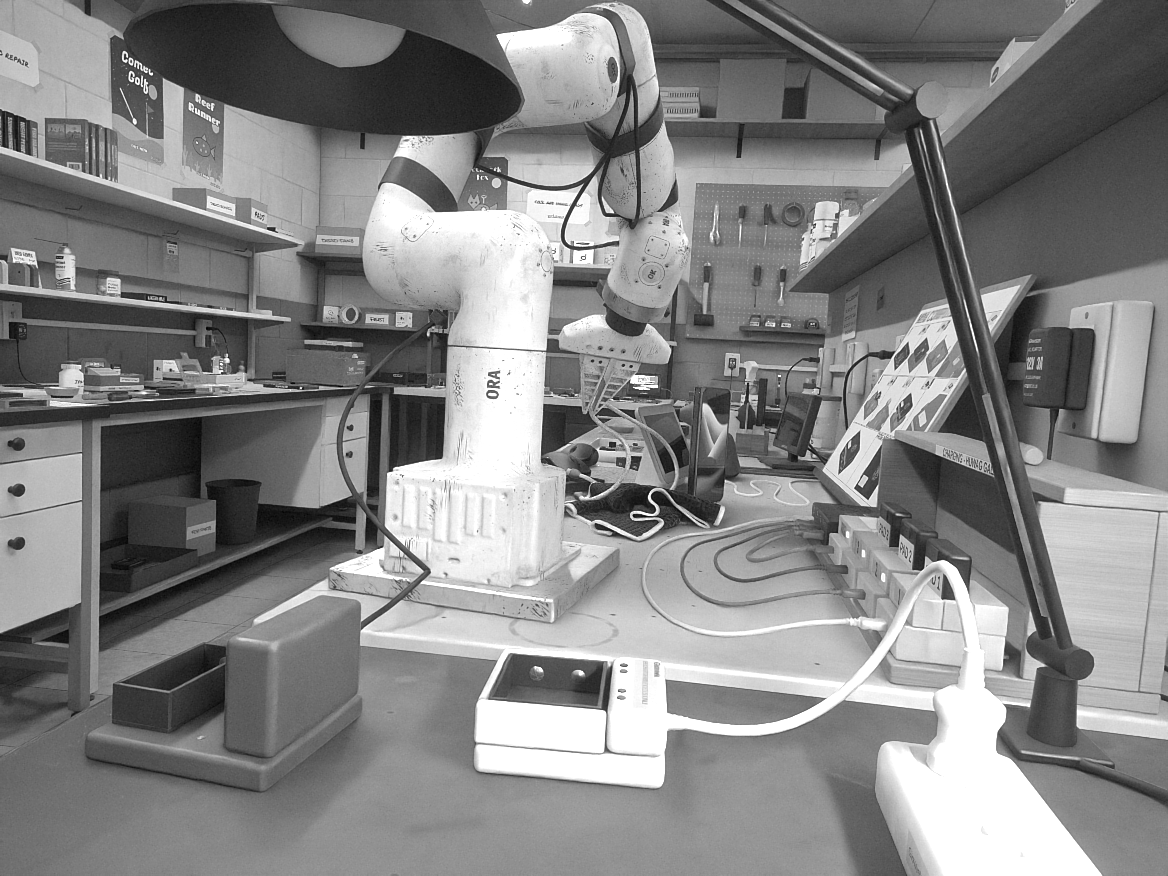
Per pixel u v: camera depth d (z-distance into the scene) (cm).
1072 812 36.7
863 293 197.9
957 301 40.0
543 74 70.2
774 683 50.4
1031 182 96.9
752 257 420.9
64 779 34.6
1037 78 67.3
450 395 65.1
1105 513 47.7
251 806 33.3
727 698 46.5
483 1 382.1
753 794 36.3
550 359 443.9
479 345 63.1
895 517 65.1
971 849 27.7
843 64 37.0
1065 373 70.4
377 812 33.3
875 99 38.6
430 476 61.4
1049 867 27.0
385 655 50.0
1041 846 28.1
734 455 137.8
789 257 418.2
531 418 65.1
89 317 294.4
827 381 235.8
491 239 62.6
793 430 156.9
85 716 40.3
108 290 281.9
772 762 39.3
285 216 420.8
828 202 224.1
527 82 71.1
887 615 53.5
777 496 121.5
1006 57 85.5
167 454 341.6
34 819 31.8
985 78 401.3
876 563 61.3
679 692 47.0
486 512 59.6
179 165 337.1
